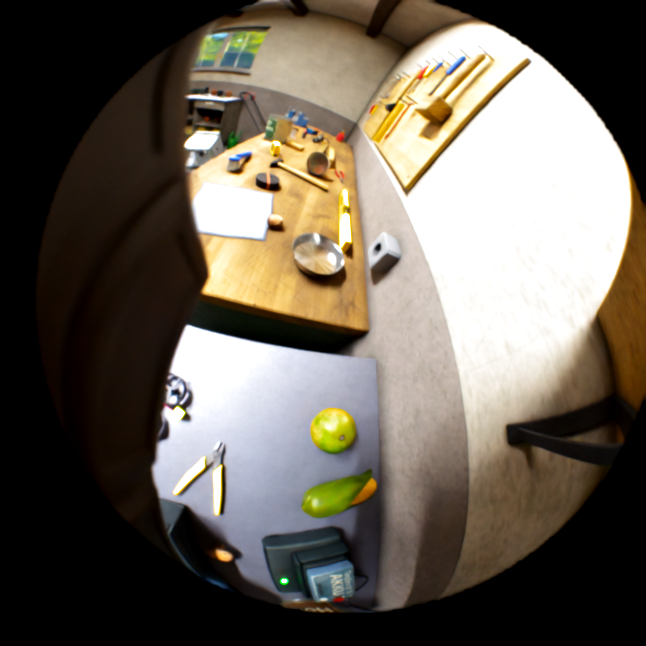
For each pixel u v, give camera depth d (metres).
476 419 0.171
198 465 0.145
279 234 0.471
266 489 0.178
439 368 0.251
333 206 0.685
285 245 0.462
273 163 0.618
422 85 0.430
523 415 0.121
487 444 0.143
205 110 1.360
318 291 0.444
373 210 0.638
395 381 0.330
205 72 0.822
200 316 0.423
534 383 0.124
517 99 0.117
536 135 0.116
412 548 0.118
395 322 0.381
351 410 0.318
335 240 0.577
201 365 0.230
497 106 0.168
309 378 0.313
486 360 0.188
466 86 0.215
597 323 0.072
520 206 0.168
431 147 0.347
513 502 0.071
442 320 0.271
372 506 0.222
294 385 0.293
